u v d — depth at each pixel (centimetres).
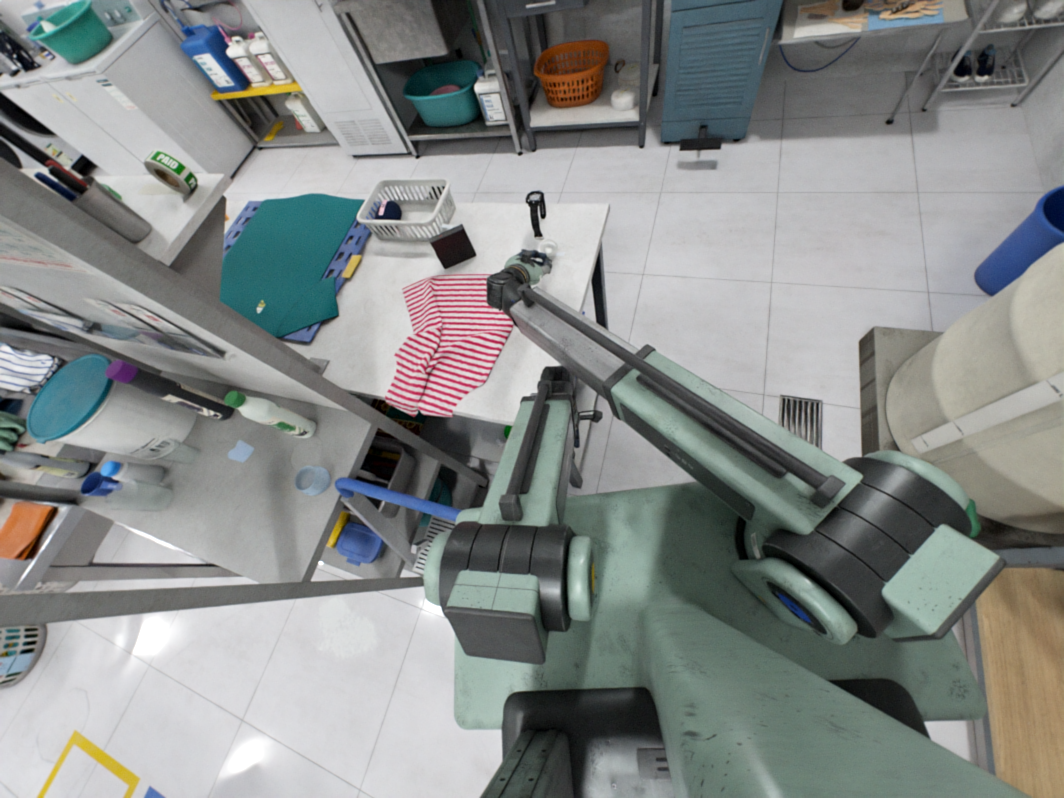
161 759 158.1
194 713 162.6
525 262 83.4
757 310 180.3
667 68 199.9
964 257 168.9
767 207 202.8
